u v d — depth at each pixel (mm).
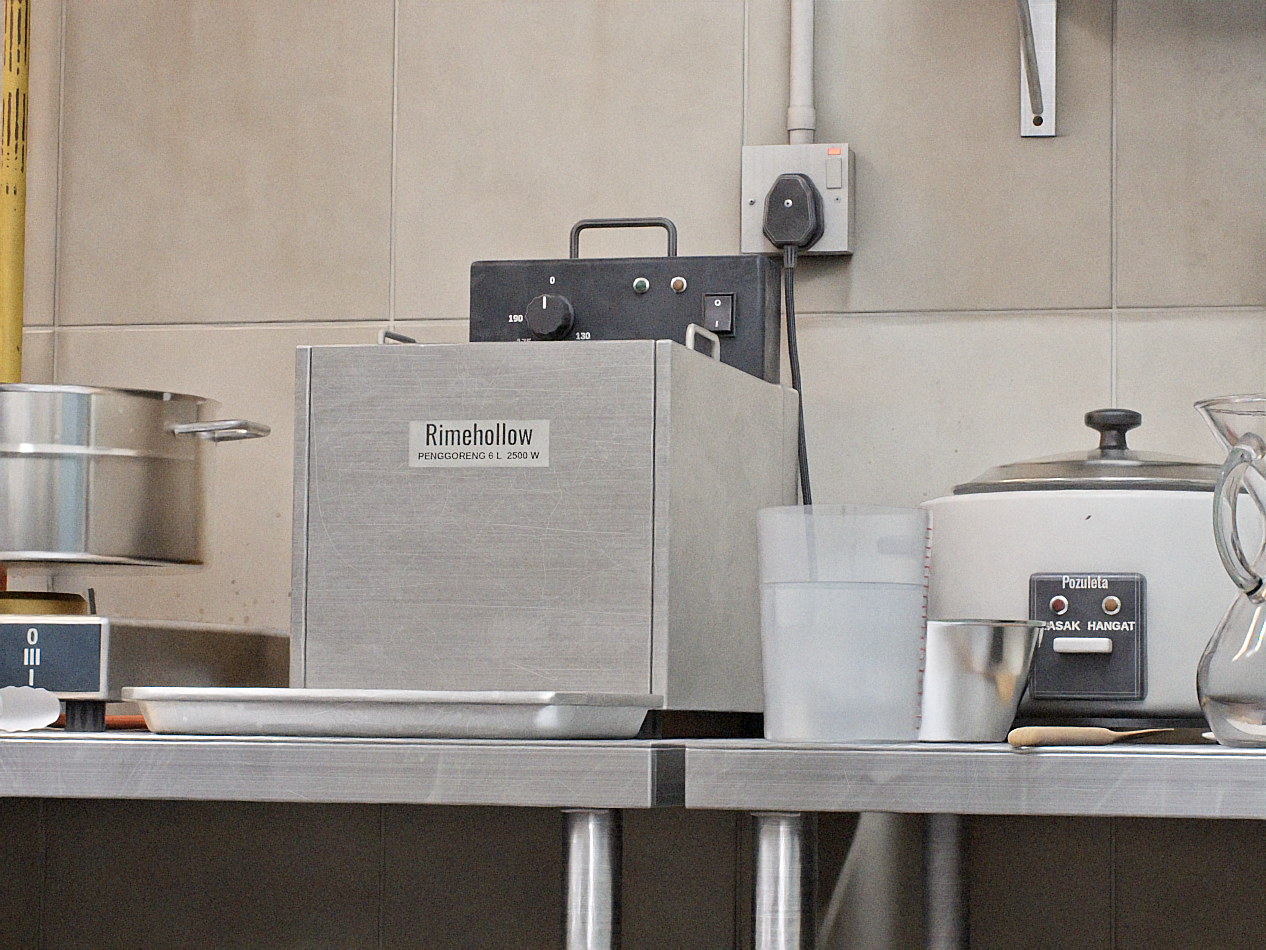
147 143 3057
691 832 2894
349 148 3012
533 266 2833
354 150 3010
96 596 3036
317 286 3009
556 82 2972
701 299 2797
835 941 2858
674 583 2434
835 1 2918
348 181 3010
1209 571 2484
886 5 2908
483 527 2455
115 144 3064
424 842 2949
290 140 3025
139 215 3054
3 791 2269
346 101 3016
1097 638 2443
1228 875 2787
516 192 2973
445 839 2944
